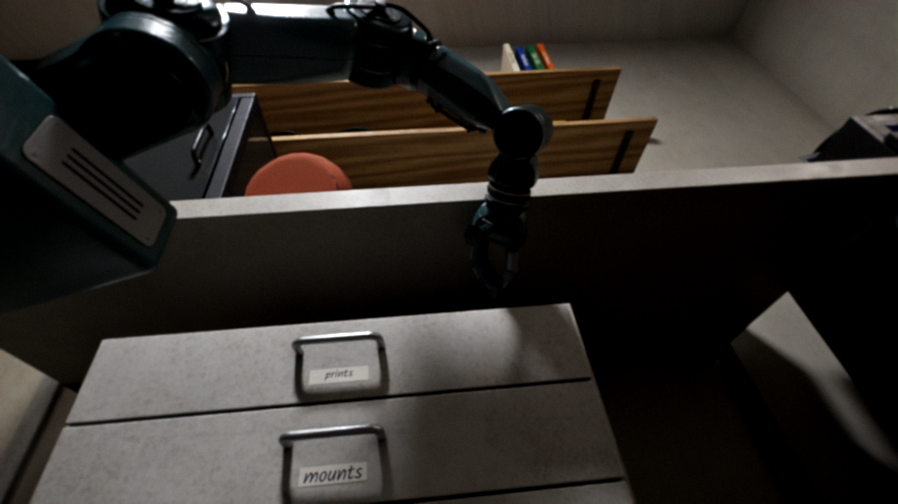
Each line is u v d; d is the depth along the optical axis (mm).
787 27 1925
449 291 801
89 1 1872
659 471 939
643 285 848
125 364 517
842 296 831
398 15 535
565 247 729
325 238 656
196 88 373
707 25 2207
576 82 1578
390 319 557
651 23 2172
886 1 1529
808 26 1826
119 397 491
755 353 1117
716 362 1100
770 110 1826
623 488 434
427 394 502
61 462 448
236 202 618
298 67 489
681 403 1033
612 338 1022
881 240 755
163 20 356
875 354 778
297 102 1538
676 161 1610
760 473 937
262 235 638
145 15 351
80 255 351
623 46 2189
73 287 382
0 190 294
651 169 1580
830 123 1760
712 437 984
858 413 1019
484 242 626
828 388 1058
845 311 827
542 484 436
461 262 735
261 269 700
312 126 1620
